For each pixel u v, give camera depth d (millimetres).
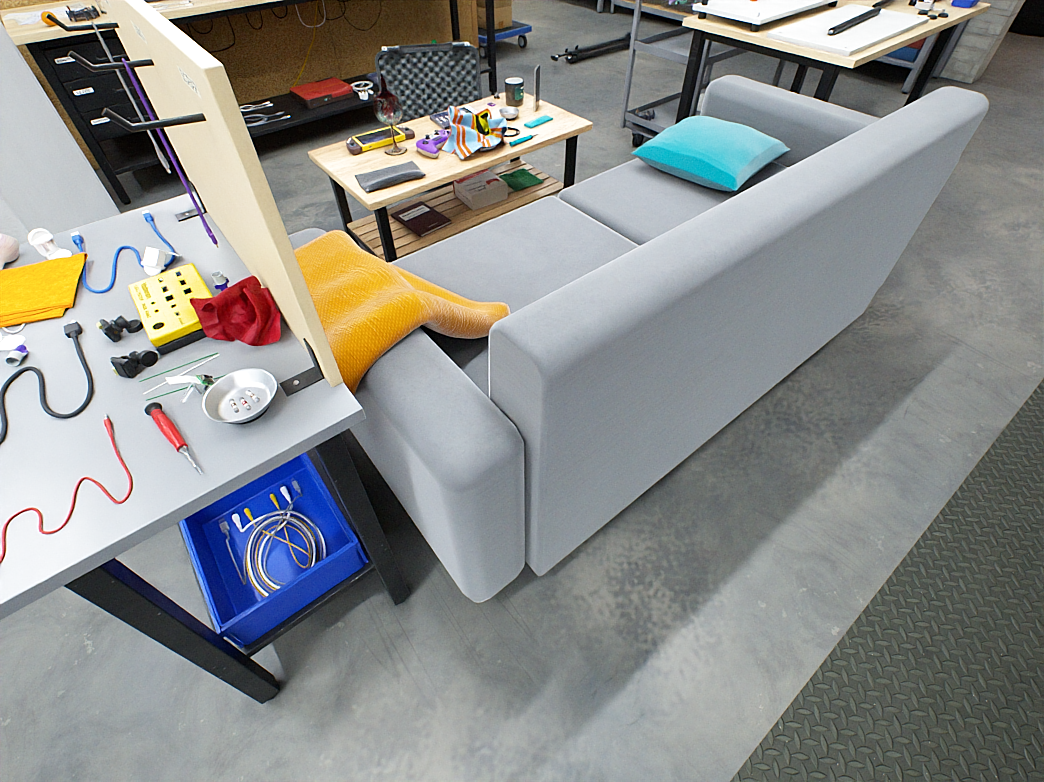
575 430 851
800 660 1146
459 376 907
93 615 1241
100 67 654
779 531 1353
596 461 994
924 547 1316
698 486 1448
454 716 1087
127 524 606
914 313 1928
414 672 1145
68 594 1277
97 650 1188
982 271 2095
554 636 1190
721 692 1107
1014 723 1059
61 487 642
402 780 1016
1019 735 1046
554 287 1336
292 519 1205
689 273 829
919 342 1823
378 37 3396
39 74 2534
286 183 2728
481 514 857
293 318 736
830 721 1068
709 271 847
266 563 1144
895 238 1476
